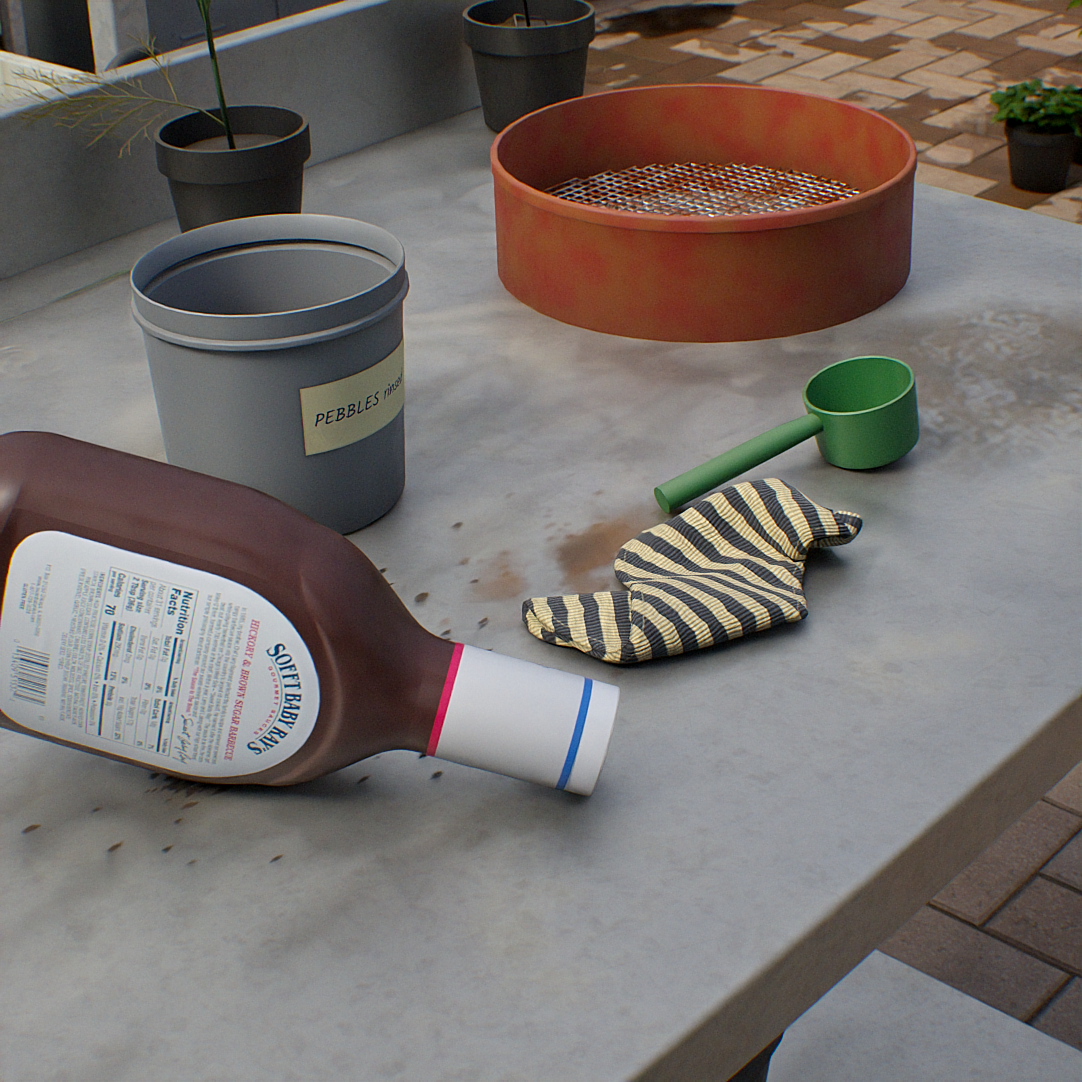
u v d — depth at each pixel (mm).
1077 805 2056
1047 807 2053
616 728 740
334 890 662
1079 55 4508
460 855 677
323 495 858
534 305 1086
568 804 700
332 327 819
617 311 1047
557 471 921
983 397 976
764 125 1216
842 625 797
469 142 1347
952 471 909
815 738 730
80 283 1148
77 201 1181
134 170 1206
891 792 699
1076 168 3807
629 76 4405
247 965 630
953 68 4413
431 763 724
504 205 1088
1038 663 768
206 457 850
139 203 1217
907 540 855
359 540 870
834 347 1033
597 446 942
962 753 718
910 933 1892
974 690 753
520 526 877
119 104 1181
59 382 1027
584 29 1319
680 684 764
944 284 1104
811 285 1038
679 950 630
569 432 956
